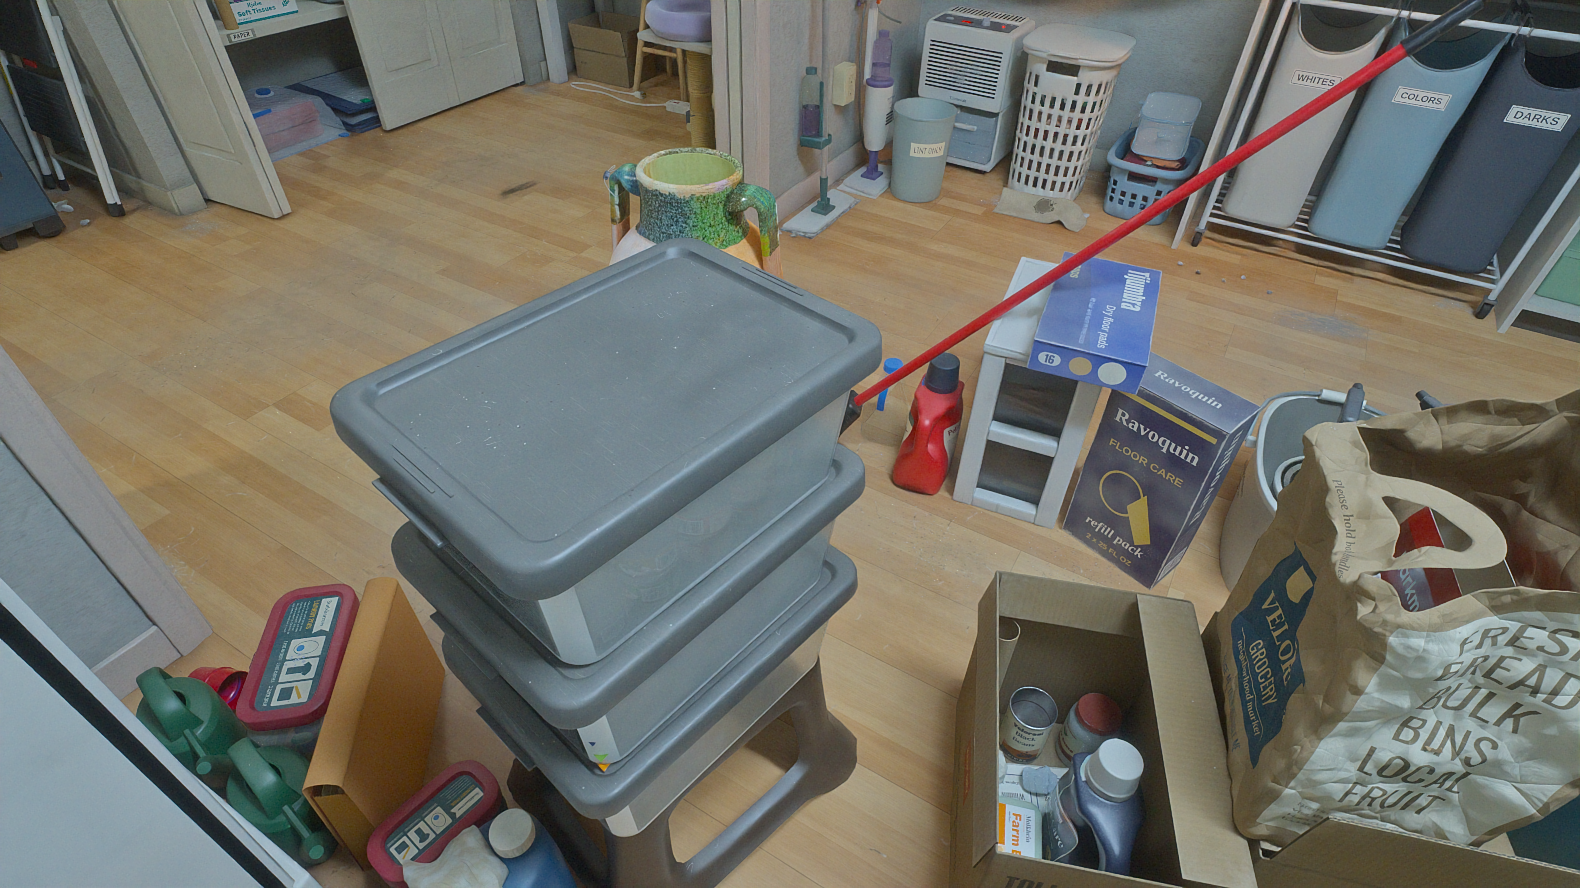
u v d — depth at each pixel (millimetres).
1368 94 2337
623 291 840
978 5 3043
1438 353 2258
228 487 1751
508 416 685
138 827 615
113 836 600
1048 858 1128
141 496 1724
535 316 795
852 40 2770
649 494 607
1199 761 946
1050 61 2871
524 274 2454
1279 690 901
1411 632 674
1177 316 2369
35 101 2547
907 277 2499
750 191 1586
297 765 1152
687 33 2471
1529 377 2182
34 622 503
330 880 1166
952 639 1504
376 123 3301
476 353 751
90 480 1210
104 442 1847
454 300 2335
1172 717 987
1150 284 1554
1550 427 795
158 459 1810
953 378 1689
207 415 1927
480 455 648
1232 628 1029
